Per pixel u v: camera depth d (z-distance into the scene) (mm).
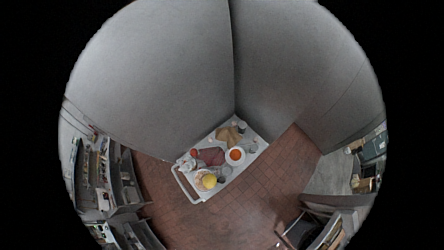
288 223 846
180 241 845
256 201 1148
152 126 388
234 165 620
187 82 366
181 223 1045
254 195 1195
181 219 1083
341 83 359
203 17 142
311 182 1076
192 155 650
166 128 469
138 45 107
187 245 807
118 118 215
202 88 451
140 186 1358
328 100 706
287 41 158
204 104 551
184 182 1382
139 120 310
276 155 1413
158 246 568
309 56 140
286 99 372
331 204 328
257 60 337
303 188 1074
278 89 373
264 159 1415
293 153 1376
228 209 1142
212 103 593
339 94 475
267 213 1026
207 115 649
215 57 345
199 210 1161
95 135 787
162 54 196
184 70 310
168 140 543
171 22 108
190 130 636
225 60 390
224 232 955
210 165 647
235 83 610
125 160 1373
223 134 691
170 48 197
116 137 245
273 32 162
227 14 157
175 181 1396
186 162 597
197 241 869
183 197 1268
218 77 459
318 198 598
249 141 700
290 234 596
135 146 370
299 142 1440
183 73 318
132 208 893
